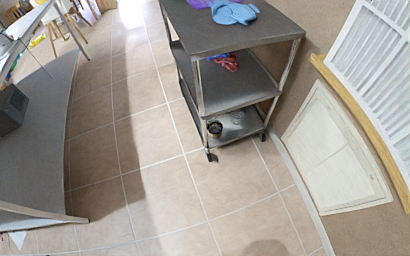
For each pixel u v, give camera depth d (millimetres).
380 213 443
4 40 610
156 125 1386
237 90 856
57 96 1365
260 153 1212
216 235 985
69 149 1350
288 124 999
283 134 1069
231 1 643
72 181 1208
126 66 1769
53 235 996
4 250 876
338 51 433
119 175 1215
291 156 1072
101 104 1549
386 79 312
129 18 2357
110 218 1067
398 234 347
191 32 541
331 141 671
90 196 1147
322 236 862
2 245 898
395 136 319
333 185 711
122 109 1494
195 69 544
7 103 1093
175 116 1411
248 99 826
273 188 1090
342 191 655
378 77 335
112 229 1030
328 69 476
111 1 2526
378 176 440
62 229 1023
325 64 495
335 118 605
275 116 1122
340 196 670
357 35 352
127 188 1165
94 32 2302
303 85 753
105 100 1567
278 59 865
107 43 2064
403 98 280
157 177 1191
